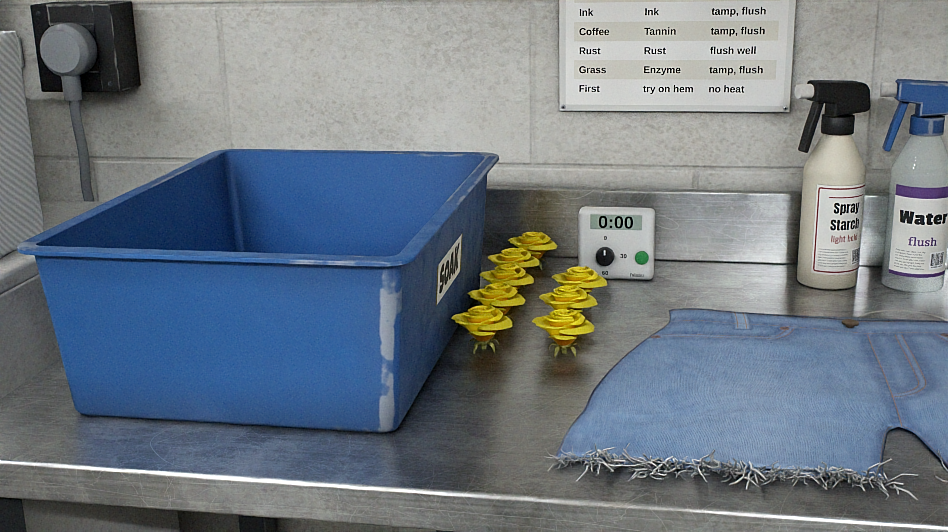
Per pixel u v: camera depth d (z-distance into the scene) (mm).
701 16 1330
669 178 1401
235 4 1438
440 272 1057
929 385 999
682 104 1364
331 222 1327
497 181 1443
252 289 916
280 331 926
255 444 934
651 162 1399
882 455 886
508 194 1428
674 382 1018
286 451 920
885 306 1232
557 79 1391
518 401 1007
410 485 859
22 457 920
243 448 927
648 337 1149
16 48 1208
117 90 1437
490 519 849
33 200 1247
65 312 957
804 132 1261
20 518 993
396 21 1406
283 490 874
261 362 940
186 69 1475
